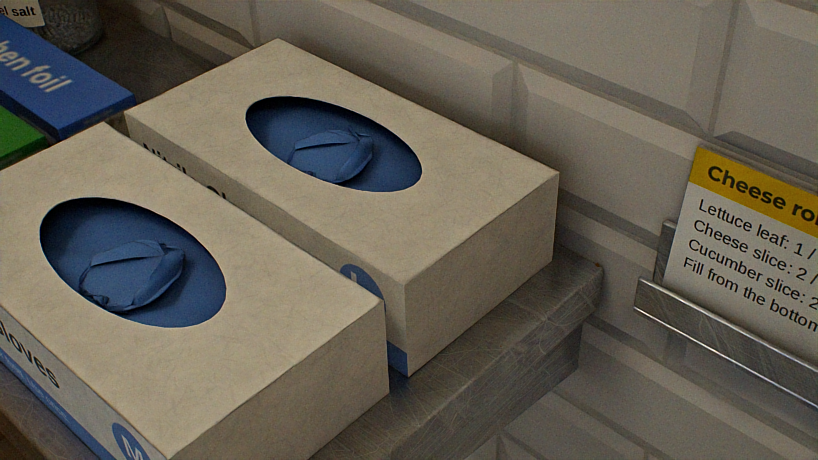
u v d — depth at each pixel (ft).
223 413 1.240
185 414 1.241
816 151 1.328
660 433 1.849
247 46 2.237
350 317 1.370
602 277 1.747
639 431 1.891
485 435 1.737
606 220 1.692
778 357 1.464
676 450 1.840
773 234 1.421
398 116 1.774
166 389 1.275
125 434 1.266
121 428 1.265
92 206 1.680
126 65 2.348
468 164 1.651
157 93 2.242
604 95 1.561
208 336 1.349
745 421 1.686
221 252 1.488
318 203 1.577
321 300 1.399
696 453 1.804
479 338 1.605
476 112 1.776
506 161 1.655
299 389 1.332
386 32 1.845
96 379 1.292
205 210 1.571
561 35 1.546
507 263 1.628
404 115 1.776
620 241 1.688
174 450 1.197
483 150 1.682
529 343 1.629
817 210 1.359
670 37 1.405
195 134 1.746
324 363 1.350
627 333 1.777
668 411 1.802
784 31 1.278
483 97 1.744
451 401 1.507
